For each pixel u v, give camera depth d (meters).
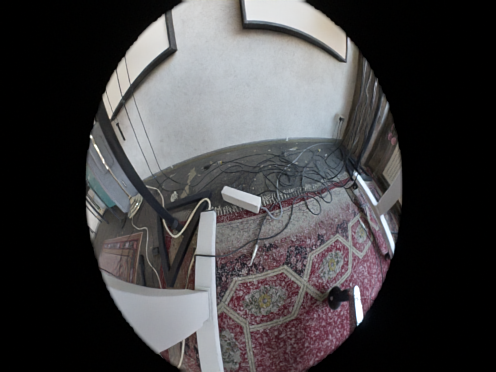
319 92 0.486
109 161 0.284
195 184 0.621
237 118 0.640
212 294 0.196
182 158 0.766
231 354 0.104
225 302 0.235
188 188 0.608
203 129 0.649
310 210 0.394
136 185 0.203
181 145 0.686
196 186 0.608
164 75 0.311
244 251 0.347
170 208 0.492
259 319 0.189
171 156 0.724
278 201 0.447
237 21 0.197
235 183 0.576
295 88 0.499
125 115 0.306
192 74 0.381
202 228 0.326
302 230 0.355
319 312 0.144
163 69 0.280
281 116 0.651
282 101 0.573
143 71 0.184
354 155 0.619
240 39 0.285
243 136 0.740
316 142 0.791
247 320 0.191
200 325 0.104
